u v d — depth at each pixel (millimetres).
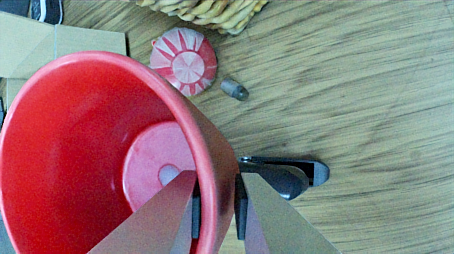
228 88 339
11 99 469
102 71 115
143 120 185
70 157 159
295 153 318
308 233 56
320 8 298
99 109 154
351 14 281
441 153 237
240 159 341
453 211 225
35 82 114
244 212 87
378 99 271
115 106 157
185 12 284
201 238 89
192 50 313
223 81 342
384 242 266
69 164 160
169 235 52
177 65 311
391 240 262
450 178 230
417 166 251
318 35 301
